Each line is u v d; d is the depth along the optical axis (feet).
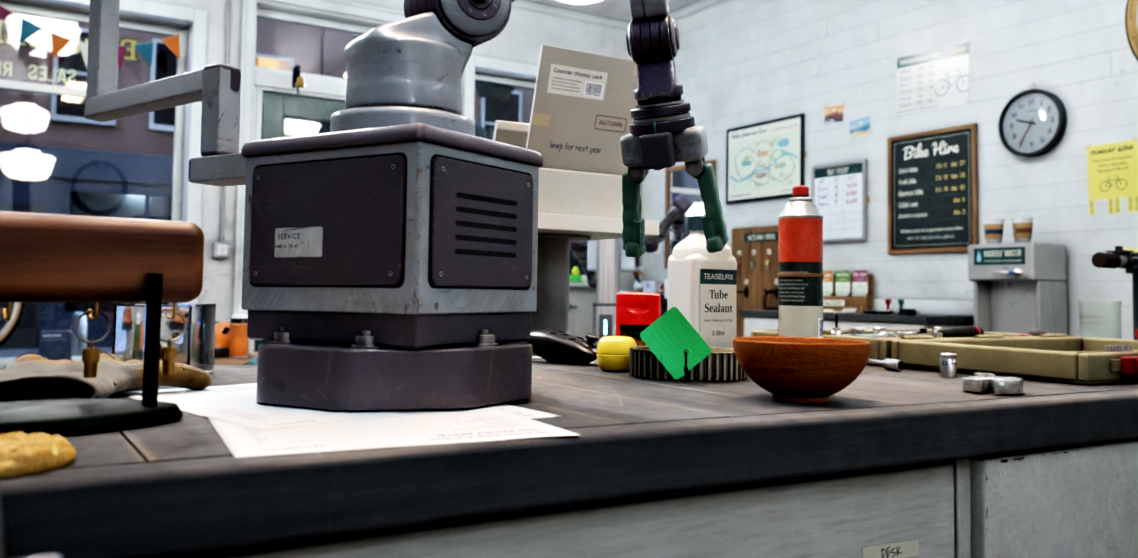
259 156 2.585
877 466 2.468
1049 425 2.869
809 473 2.337
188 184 16.866
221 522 1.603
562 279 5.310
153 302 2.095
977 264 13.557
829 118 17.234
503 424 2.130
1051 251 13.077
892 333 4.907
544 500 1.935
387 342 2.314
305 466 1.682
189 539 1.576
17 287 1.962
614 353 3.610
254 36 17.552
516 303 2.599
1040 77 13.807
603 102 5.023
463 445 1.855
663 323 3.257
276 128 17.762
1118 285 12.744
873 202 16.311
